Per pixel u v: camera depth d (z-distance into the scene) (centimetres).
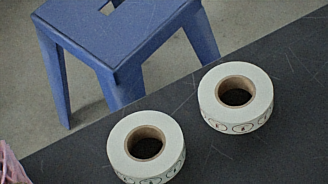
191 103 67.1
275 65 68.4
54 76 149.6
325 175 60.1
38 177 64.5
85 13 131.9
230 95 67.0
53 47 137.4
